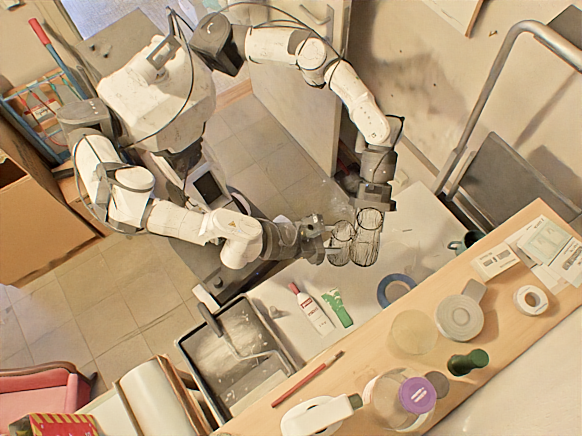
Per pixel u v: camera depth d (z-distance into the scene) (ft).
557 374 1.634
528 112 4.091
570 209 3.366
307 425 1.575
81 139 3.163
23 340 6.964
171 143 3.897
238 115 8.736
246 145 8.416
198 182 5.067
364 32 5.648
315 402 1.915
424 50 4.855
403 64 5.314
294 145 8.374
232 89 9.032
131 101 3.454
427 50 4.814
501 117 4.415
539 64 3.716
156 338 6.897
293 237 3.203
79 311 7.132
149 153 8.422
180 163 4.718
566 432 1.117
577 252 2.599
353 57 6.208
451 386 2.394
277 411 2.374
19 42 5.573
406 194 4.871
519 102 4.118
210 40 3.655
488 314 2.554
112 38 3.589
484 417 1.791
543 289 2.605
